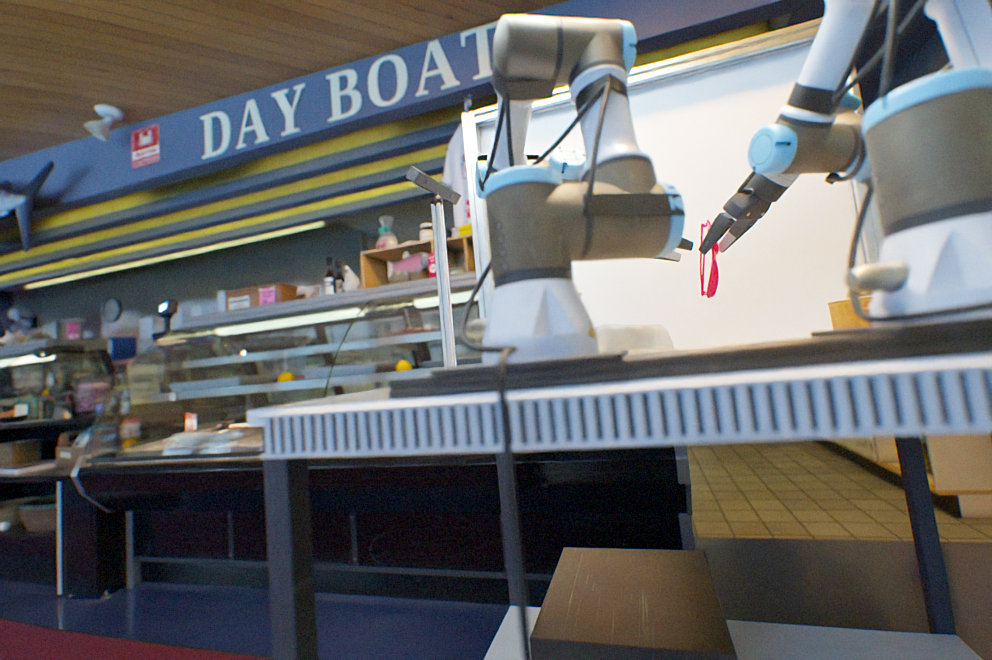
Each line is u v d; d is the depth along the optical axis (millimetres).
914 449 957
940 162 363
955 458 1958
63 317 6157
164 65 2470
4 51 2276
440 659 1337
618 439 353
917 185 375
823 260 1067
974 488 1933
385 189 3810
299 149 3103
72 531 1993
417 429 399
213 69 2527
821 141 546
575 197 472
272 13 2153
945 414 291
